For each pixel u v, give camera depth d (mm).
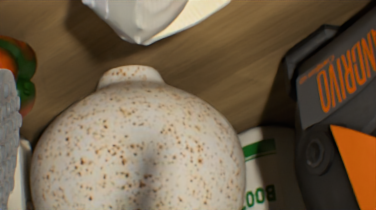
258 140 842
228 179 654
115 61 701
